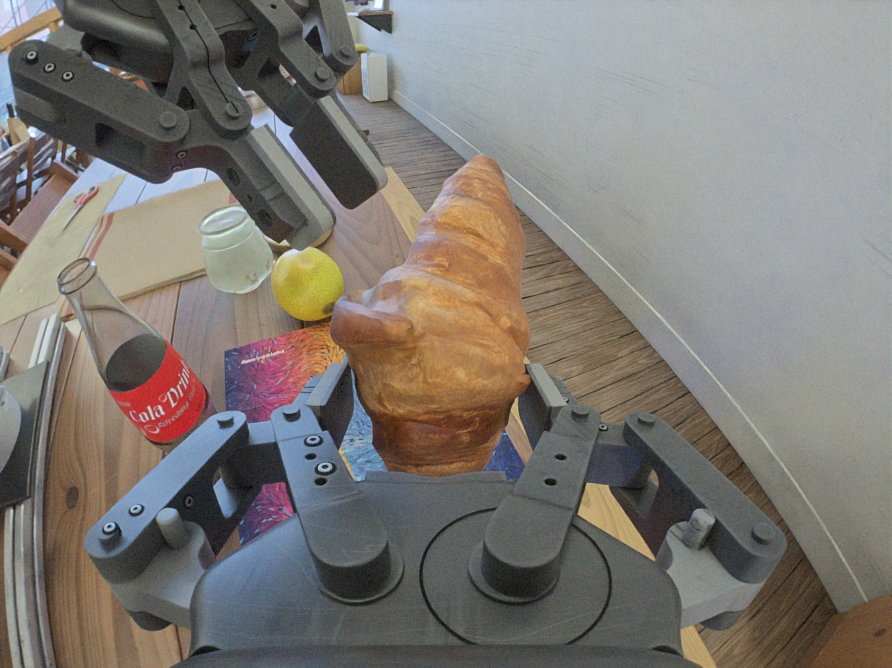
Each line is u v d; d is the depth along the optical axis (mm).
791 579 758
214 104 84
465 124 2382
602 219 1503
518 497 63
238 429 94
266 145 96
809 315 769
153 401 196
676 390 1265
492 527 56
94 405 322
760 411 982
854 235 592
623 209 1372
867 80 418
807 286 758
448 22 2105
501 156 2100
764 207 824
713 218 1004
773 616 696
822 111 563
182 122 78
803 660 559
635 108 1137
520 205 2052
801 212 720
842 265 644
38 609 163
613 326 1476
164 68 83
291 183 101
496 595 50
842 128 531
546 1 1287
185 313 419
